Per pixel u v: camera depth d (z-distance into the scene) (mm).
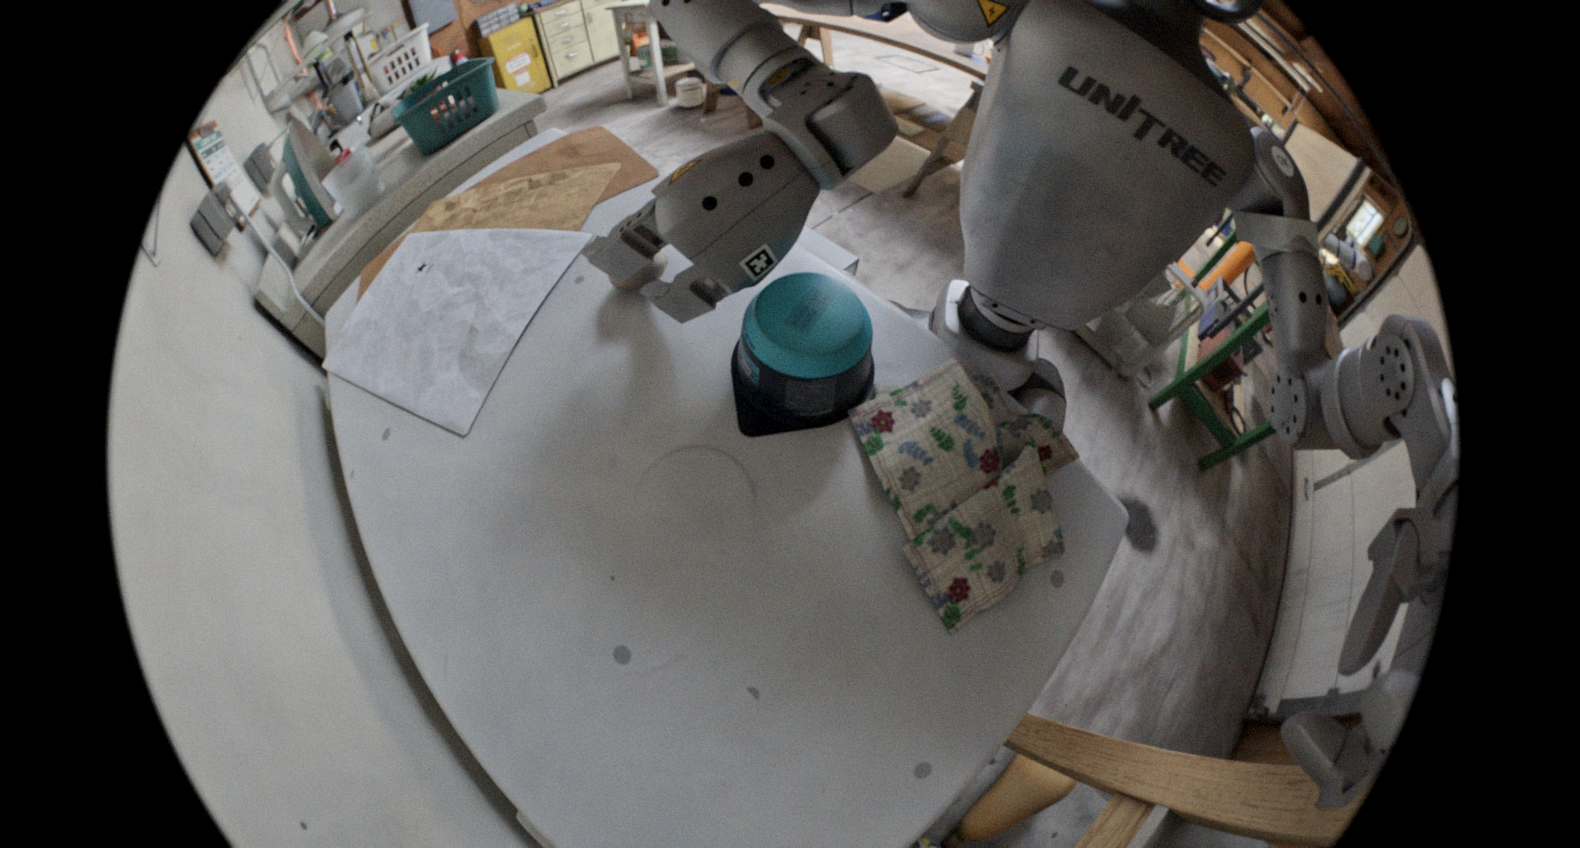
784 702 219
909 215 1596
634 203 371
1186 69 80
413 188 389
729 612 237
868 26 1102
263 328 246
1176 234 180
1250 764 70
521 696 209
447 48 1456
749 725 213
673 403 286
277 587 156
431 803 169
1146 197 167
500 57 1764
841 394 263
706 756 204
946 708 216
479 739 193
